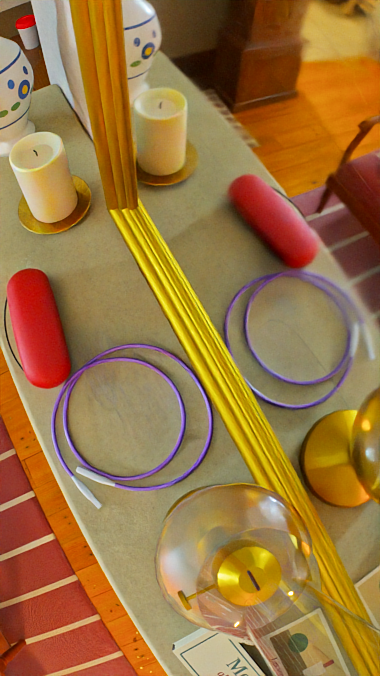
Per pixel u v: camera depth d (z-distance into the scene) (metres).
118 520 0.494
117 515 0.496
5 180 0.625
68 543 1.630
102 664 1.474
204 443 0.522
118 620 1.544
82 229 0.598
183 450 0.519
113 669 1.469
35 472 1.706
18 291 0.528
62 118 0.664
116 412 0.530
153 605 0.465
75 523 1.654
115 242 0.593
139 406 0.532
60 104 0.675
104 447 0.518
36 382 0.505
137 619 0.460
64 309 0.565
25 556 1.599
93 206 0.610
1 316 0.560
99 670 1.464
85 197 0.600
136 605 0.465
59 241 0.593
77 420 0.526
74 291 0.572
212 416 0.527
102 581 1.590
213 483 0.509
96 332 0.557
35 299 0.526
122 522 0.493
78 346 0.551
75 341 0.553
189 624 0.459
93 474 0.501
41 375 0.503
